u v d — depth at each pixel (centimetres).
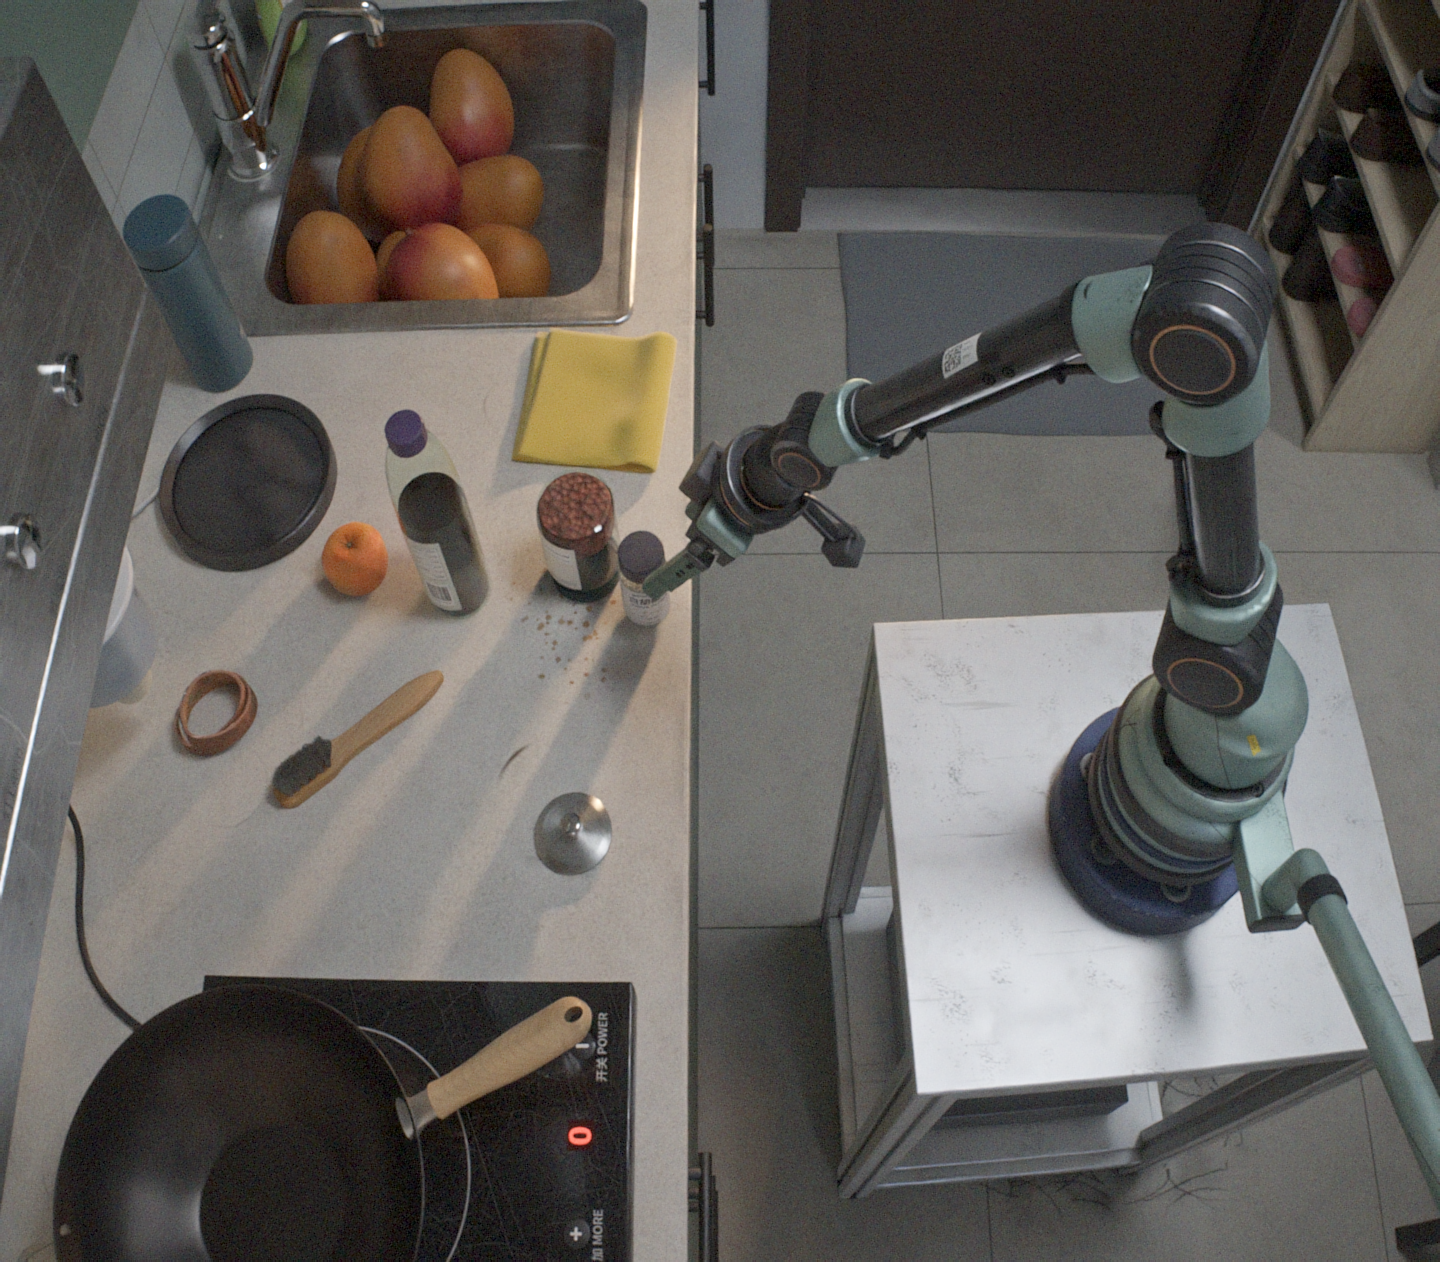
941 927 102.6
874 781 136.6
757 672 209.5
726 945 189.7
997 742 109.7
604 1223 90.4
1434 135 178.7
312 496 121.2
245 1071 92.1
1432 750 203.9
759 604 215.0
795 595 215.8
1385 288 213.0
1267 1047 98.2
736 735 204.6
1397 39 193.3
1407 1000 99.7
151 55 126.7
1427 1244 161.7
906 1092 102.3
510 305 133.2
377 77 159.1
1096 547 220.4
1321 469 228.3
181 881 105.8
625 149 143.5
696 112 146.7
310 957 103.2
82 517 39.5
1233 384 60.1
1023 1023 99.2
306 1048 91.7
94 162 115.6
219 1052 91.4
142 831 107.7
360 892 105.7
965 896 103.8
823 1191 174.3
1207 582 74.8
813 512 92.0
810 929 190.9
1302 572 218.7
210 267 117.9
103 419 40.5
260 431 124.4
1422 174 203.1
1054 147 247.4
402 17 154.3
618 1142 93.0
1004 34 224.8
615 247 136.8
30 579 36.0
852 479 226.1
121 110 120.6
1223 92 234.8
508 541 120.8
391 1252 85.4
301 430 124.5
